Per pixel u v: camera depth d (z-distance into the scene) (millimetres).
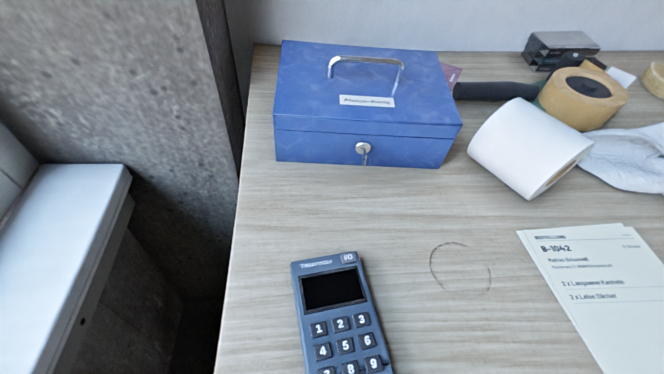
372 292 375
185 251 936
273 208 433
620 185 506
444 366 337
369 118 427
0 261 515
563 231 452
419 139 456
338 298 345
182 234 865
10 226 549
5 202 558
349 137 449
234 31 666
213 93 541
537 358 352
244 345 331
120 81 515
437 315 367
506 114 448
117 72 504
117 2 433
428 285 387
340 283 355
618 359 359
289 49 509
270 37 680
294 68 480
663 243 458
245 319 345
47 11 437
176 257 957
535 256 425
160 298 1016
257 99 569
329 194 456
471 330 361
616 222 473
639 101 659
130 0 432
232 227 861
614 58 755
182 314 1200
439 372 333
